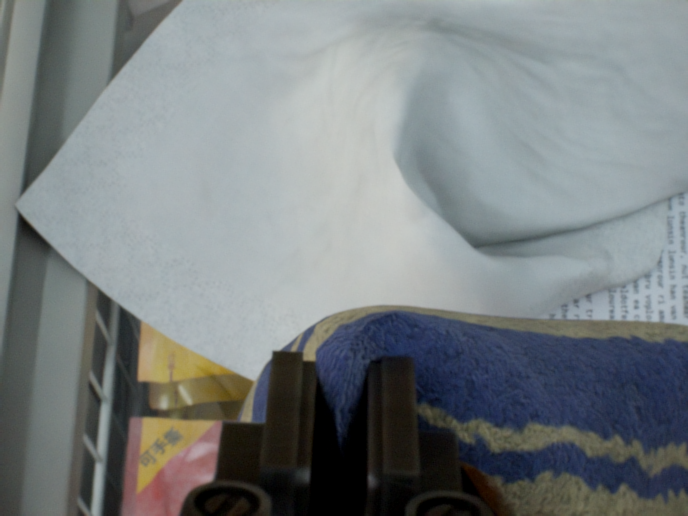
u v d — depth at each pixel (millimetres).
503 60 673
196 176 685
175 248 673
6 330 657
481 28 697
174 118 696
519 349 305
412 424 264
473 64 652
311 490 293
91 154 689
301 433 262
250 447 271
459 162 645
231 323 658
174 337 658
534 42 699
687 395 328
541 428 295
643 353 325
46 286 669
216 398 883
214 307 662
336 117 659
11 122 680
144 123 696
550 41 700
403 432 262
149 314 661
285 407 267
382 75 638
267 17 713
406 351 289
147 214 679
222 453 269
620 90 689
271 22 712
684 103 684
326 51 693
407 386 276
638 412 315
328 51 692
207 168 686
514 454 291
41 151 693
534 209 649
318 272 652
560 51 697
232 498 251
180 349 849
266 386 318
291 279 660
